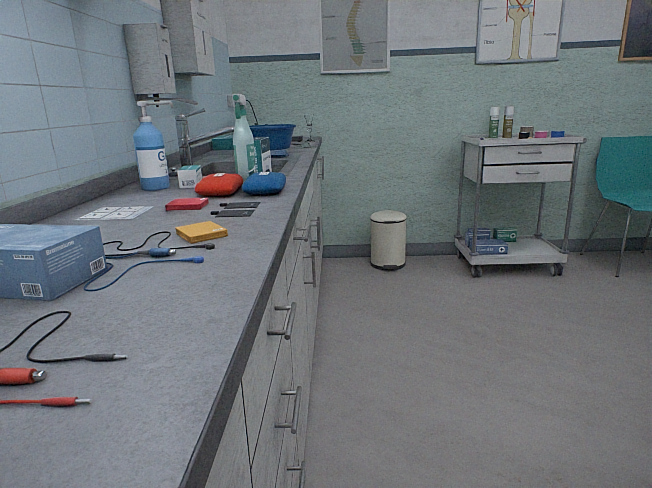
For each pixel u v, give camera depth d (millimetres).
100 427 362
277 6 2916
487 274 2994
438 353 2099
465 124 3104
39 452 339
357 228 3349
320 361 2070
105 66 1395
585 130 3095
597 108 3050
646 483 1374
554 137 2735
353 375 1956
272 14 2930
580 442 1541
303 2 2904
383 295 2735
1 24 968
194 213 1062
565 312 2443
